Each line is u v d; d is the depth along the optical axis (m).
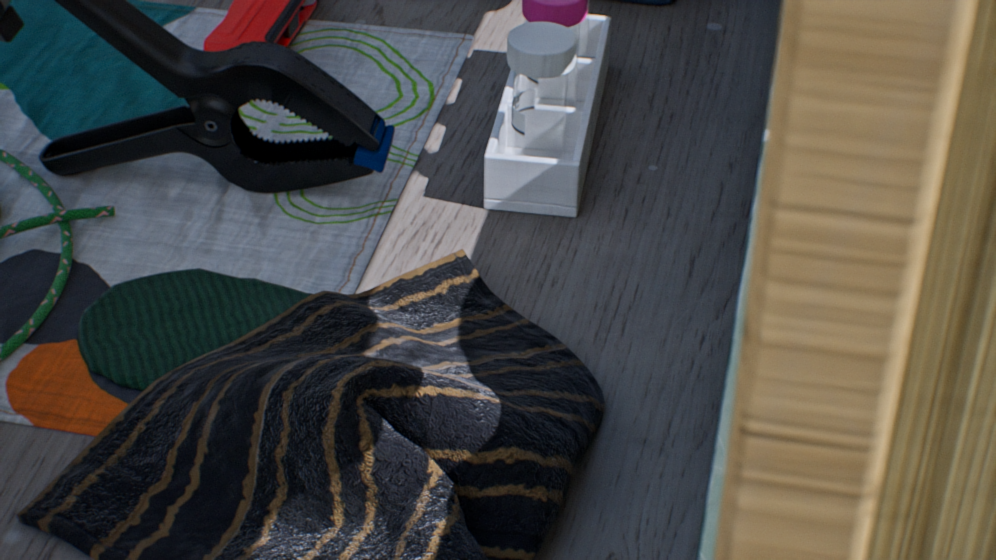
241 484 0.635
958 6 0.142
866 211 0.156
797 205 0.157
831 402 0.170
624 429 0.684
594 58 0.917
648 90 0.903
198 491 0.639
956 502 0.239
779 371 0.169
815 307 0.163
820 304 0.163
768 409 0.172
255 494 0.632
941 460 0.235
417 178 0.830
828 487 0.176
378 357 0.683
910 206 0.154
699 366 0.717
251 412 0.636
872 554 0.248
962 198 0.210
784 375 0.169
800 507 0.179
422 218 0.802
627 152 0.852
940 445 0.234
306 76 0.780
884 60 0.146
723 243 0.790
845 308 0.163
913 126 0.150
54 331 0.727
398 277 0.744
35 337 0.724
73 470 0.652
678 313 0.746
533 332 0.720
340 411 0.606
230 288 0.747
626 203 0.815
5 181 0.820
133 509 0.636
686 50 0.939
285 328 0.712
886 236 0.157
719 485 0.484
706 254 0.782
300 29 0.940
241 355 0.697
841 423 0.171
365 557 0.598
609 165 0.842
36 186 0.812
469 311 0.735
